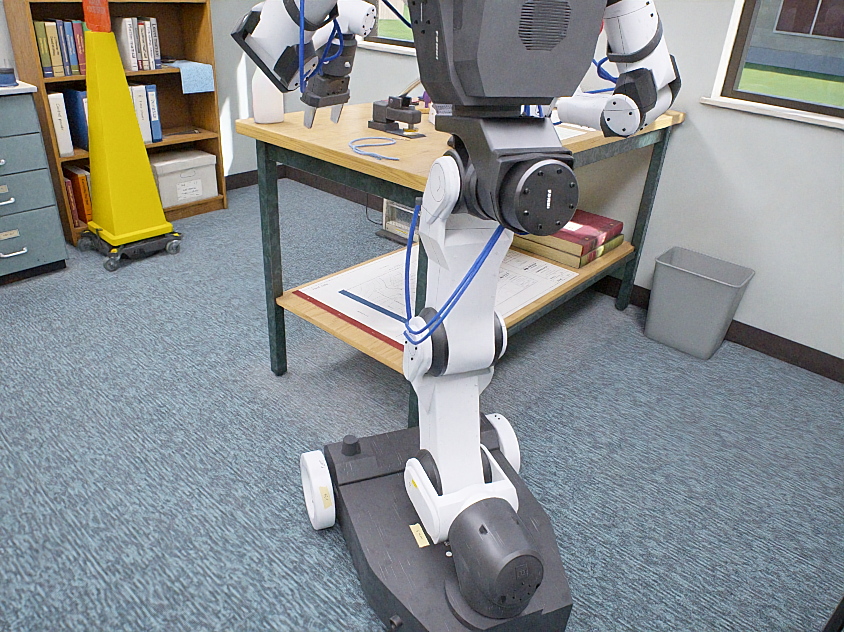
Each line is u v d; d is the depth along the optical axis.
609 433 2.012
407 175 1.370
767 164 2.295
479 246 1.124
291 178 4.291
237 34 0.995
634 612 1.419
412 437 1.644
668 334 2.518
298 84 1.077
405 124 1.821
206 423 1.930
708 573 1.529
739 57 2.341
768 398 2.246
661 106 1.104
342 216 3.691
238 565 1.470
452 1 0.868
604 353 2.463
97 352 2.241
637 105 1.062
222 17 3.534
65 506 1.589
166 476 1.714
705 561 1.562
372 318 1.937
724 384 2.313
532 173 0.860
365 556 1.318
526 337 2.539
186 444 1.837
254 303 2.653
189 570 1.446
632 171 2.661
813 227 2.260
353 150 1.502
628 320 2.729
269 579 1.441
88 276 2.785
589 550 1.577
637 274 2.809
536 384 2.239
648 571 1.526
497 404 2.117
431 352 1.185
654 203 2.644
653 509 1.718
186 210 3.505
